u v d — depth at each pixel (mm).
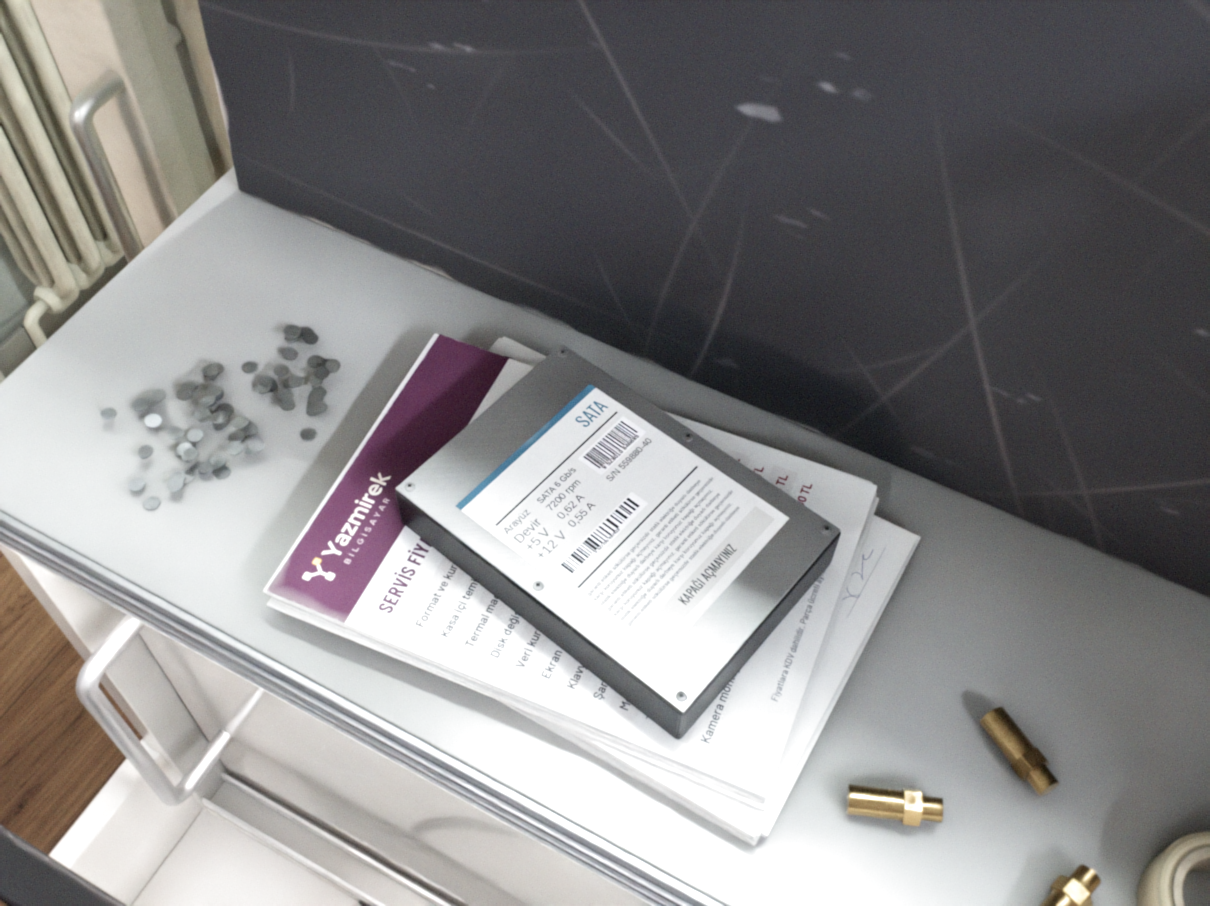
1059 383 467
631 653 437
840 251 475
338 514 500
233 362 573
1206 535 483
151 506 524
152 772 720
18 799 1632
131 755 693
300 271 608
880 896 433
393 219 594
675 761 442
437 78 517
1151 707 477
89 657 632
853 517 503
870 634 483
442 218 576
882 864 440
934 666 486
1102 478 489
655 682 431
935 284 464
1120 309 432
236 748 816
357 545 492
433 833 716
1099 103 385
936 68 404
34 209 1779
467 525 468
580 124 495
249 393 563
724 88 450
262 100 582
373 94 542
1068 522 514
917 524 525
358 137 566
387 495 506
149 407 557
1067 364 459
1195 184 388
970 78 401
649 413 501
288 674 478
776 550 464
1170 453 464
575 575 455
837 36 414
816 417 545
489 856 690
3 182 1759
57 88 1727
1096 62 377
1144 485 481
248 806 887
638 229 520
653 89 466
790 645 468
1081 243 422
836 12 408
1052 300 443
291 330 574
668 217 507
